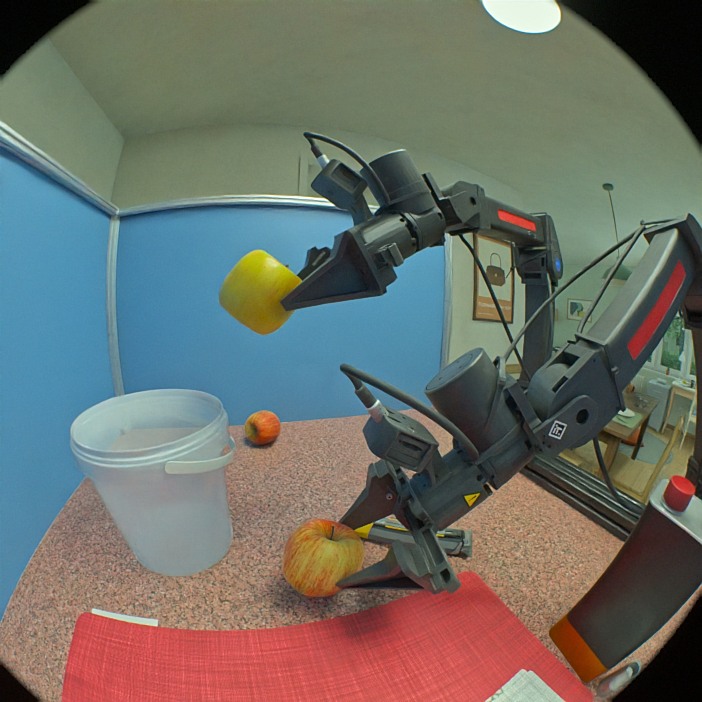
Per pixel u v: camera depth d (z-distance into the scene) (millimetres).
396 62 655
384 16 362
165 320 593
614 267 154
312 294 231
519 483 413
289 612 214
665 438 1491
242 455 551
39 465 247
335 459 550
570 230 2134
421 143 1393
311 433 669
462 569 256
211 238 579
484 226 278
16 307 211
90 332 453
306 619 206
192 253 575
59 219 275
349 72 769
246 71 718
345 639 179
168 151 1129
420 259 730
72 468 341
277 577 263
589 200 1314
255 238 607
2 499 142
